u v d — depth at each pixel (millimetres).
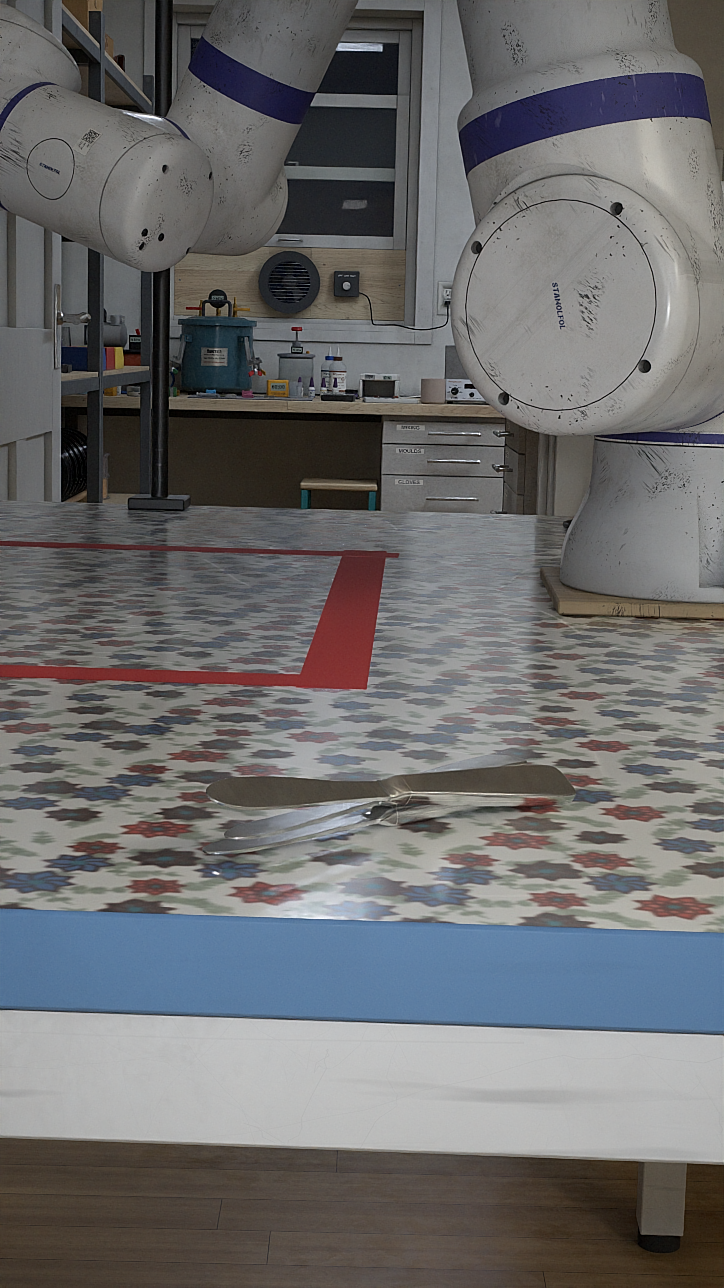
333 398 6472
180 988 638
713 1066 647
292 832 726
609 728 963
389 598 1432
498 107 1229
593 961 633
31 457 3465
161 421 2122
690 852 729
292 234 7192
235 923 635
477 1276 2164
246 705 1000
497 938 633
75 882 669
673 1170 2216
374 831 749
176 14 7077
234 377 6792
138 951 637
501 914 644
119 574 1536
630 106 1207
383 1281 2147
